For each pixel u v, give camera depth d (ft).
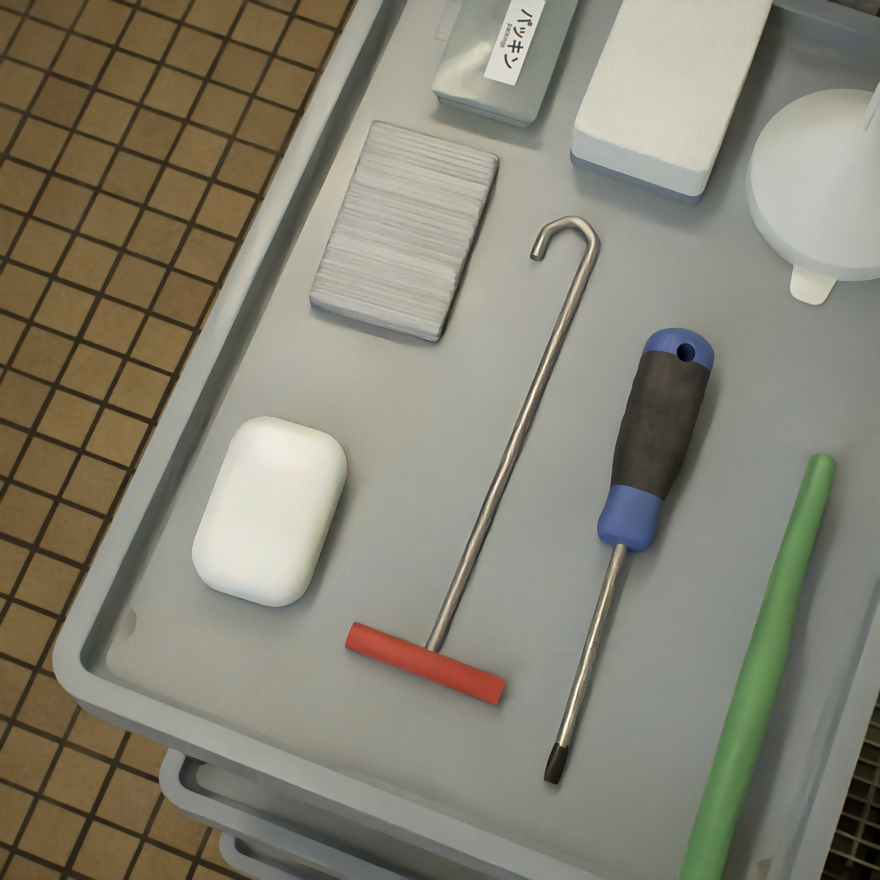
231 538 2.683
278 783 2.638
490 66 2.972
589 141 2.887
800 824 2.617
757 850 2.622
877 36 2.976
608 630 2.727
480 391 2.850
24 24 6.001
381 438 2.825
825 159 2.801
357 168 2.933
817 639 2.723
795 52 3.048
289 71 5.947
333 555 2.764
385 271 2.873
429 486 2.800
